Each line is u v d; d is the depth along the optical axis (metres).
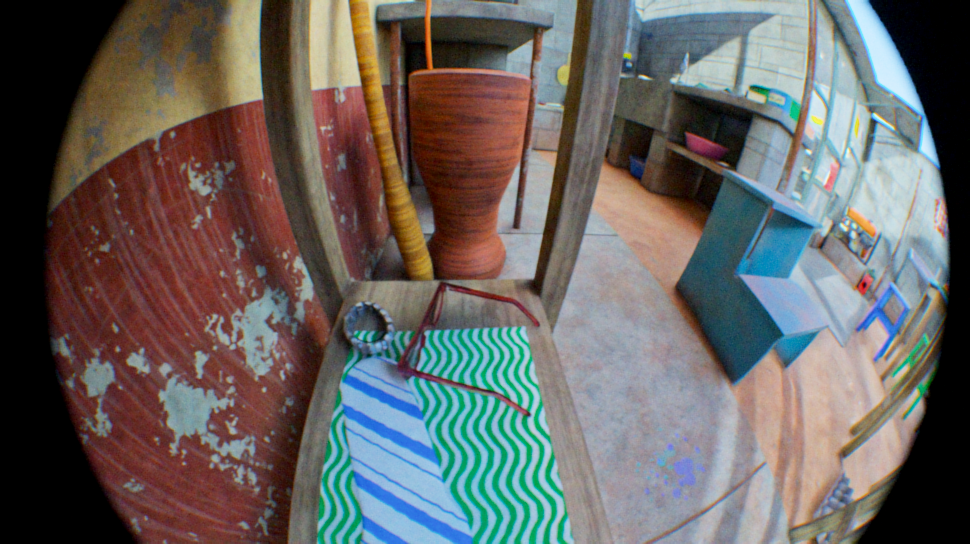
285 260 0.330
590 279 0.856
